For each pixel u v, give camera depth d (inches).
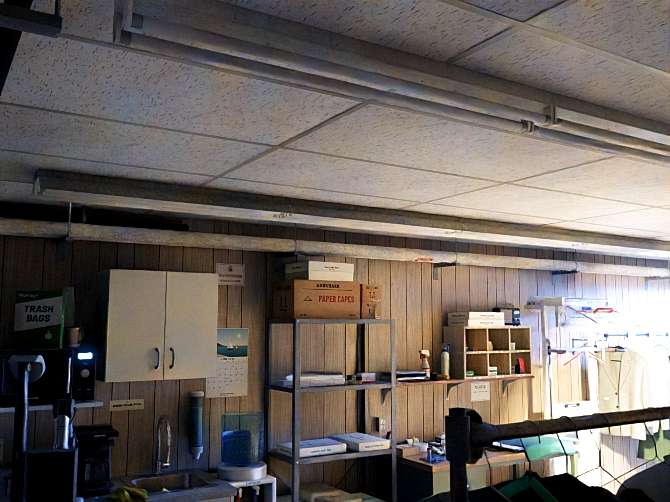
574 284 242.01
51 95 77.20
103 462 135.14
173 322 149.53
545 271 234.36
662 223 173.88
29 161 108.81
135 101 79.27
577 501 44.04
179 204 125.93
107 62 67.52
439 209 153.53
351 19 57.76
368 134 92.82
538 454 183.85
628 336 220.31
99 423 150.21
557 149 100.97
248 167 112.53
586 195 136.36
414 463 171.16
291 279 165.47
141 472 154.11
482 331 204.69
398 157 105.52
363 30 59.91
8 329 142.19
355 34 60.73
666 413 51.53
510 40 62.09
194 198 124.99
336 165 110.97
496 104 70.32
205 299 154.07
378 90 66.37
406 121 86.98
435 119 86.25
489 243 218.19
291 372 177.27
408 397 197.15
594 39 61.84
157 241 151.77
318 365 181.87
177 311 150.26
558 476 46.05
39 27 39.38
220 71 69.60
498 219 168.06
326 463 180.31
